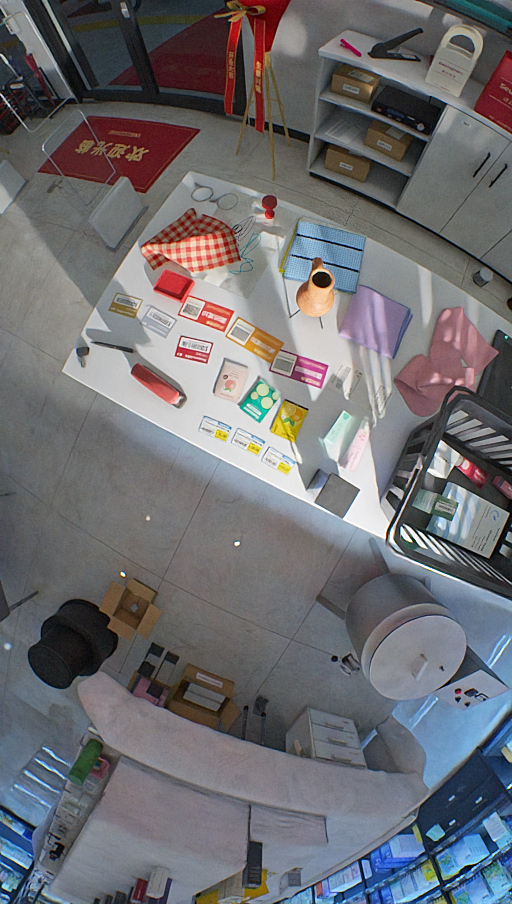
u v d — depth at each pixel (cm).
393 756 124.9
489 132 83.4
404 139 119.7
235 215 75.4
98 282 166.6
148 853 48.7
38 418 163.7
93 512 161.8
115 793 64.7
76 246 167.6
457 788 137.2
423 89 79.9
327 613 159.9
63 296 166.4
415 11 58.5
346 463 72.6
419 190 136.3
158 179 169.3
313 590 160.5
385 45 72.2
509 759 129.5
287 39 95.9
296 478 73.0
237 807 78.6
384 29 73.9
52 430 163.5
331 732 138.6
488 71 71.3
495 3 38.6
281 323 74.3
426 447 51.6
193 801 75.0
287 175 169.2
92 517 161.7
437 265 167.0
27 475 162.5
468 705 97.2
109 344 73.3
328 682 158.2
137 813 60.2
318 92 104.1
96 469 162.7
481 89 78.9
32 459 162.8
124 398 73.7
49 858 63.7
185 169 169.5
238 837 63.4
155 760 82.7
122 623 147.2
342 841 80.5
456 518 69.7
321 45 94.7
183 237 74.9
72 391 164.2
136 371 69.3
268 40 82.2
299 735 141.4
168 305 74.5
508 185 102.4
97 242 167.6
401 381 73.6
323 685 158.1
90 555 160.9
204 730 106.9
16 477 162.4
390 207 165.5
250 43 103.2
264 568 160.9
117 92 160.9
